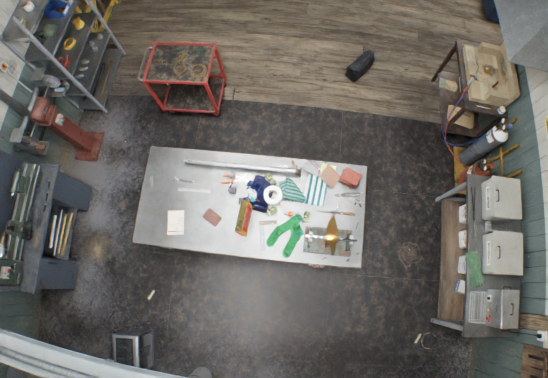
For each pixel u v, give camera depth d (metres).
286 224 2.842
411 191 3.801
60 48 3.239
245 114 3.995
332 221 2.570
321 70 4.147
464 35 4.347
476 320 2.664
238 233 2.652
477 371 3.179
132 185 3.786
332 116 3.999
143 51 4.216
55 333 3.371
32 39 2.457
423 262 3.618
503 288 2.539
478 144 3.381
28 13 2.468
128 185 3.785
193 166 2.952
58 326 3.392
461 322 3.314
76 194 3.439
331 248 2.500
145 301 3.491
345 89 4.087
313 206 2.882
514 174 2.975
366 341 3.425
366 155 3.892
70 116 3.794
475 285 2.724
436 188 3.812
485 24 4.417
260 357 3.380
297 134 3.941
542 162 2.599
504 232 2.629
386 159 3.884
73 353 0.857
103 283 3.524
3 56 2.519
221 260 3.607
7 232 2.656
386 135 3.953
